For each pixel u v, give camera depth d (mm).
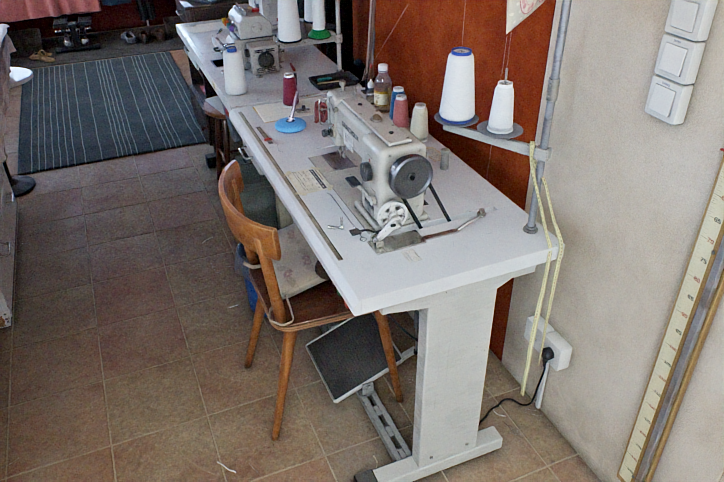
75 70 5002
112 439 2063
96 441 2057
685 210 1401
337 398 2131
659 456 1646
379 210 1596
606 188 1616
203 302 2634
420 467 1887
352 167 1948
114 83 4754
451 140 2305
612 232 1632
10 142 3933
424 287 1476
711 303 1367
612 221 1623
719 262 1308
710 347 1422
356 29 2889
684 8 1248
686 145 1360
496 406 2154
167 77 4844
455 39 2125
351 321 2352
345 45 2796
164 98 4496
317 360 2276
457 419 1835
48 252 2945
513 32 1826
